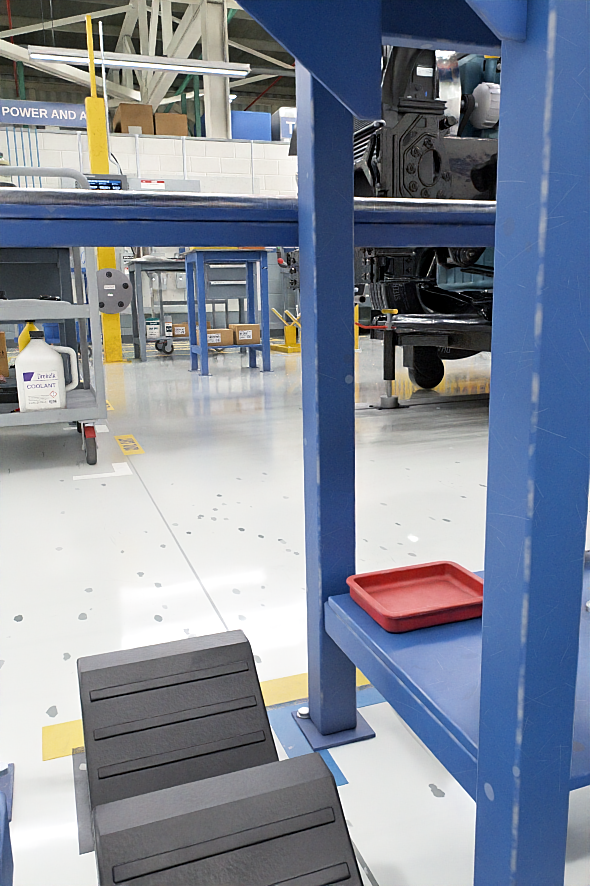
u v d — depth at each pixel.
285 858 0.561
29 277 3.659
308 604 0.896
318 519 0.837
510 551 0.483
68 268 3.130
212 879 0.542
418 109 2.796
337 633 0.822
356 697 0.902
